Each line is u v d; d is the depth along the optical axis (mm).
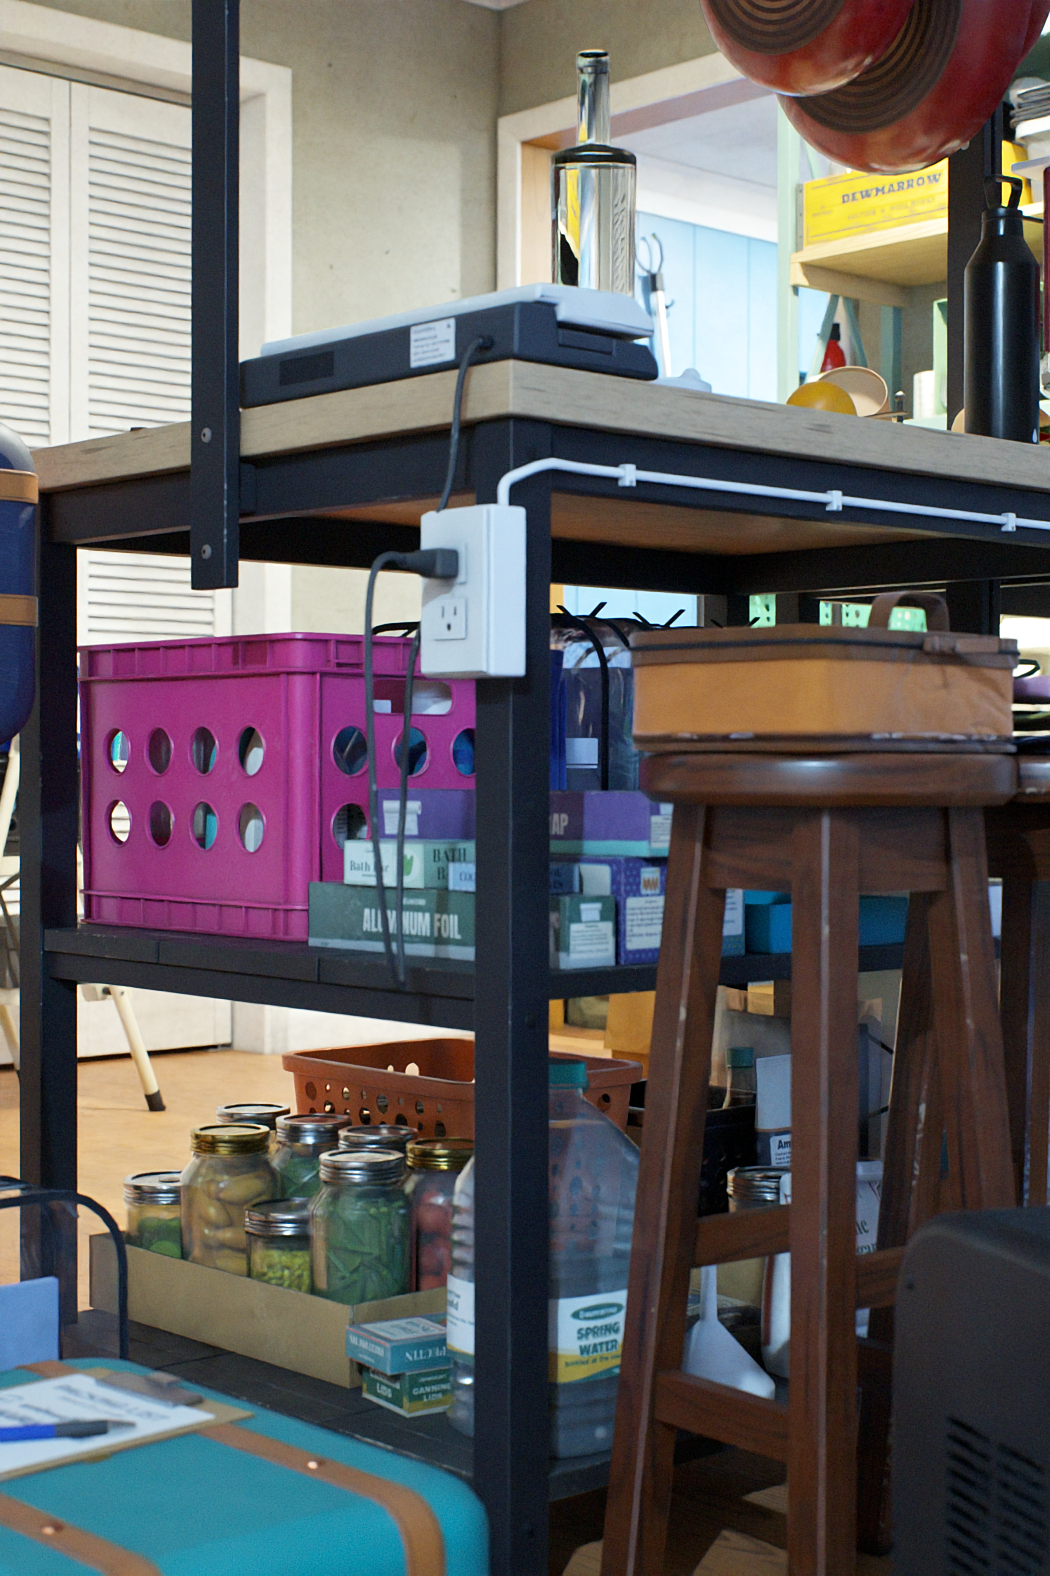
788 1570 1516
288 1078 4566
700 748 1555
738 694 1535
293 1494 1286
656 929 1807
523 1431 1695
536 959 1697
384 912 1622
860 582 2640
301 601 5003
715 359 5941
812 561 2692
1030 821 1758
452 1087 2186
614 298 1740
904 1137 1812
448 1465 1741
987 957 1617
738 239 5993
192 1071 4666
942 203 4015
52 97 4694
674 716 1572
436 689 2138
